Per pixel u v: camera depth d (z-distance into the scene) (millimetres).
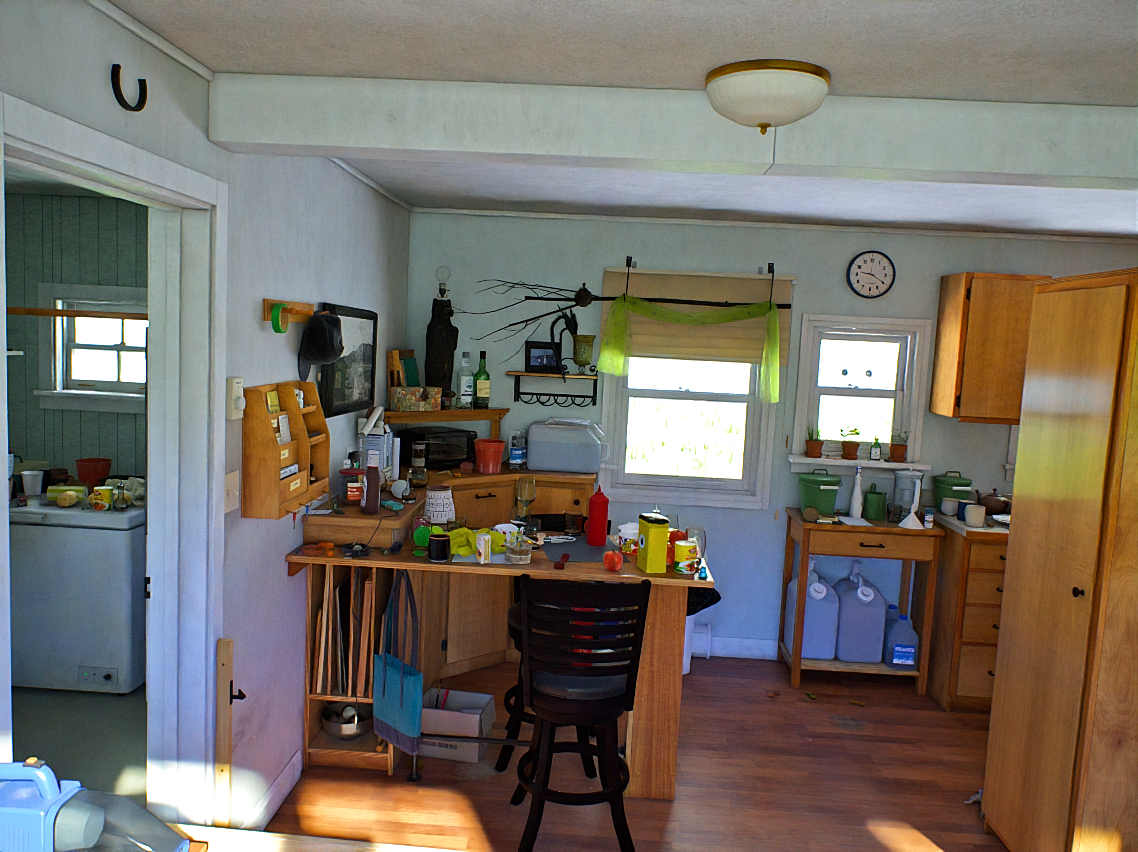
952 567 4301
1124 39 1777
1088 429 2620
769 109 2082
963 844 3133
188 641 2504
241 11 1869
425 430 4508
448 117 2316
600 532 3457
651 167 2413
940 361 4597
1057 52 1872
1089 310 2649
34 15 1633
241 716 2795
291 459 2900
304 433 2945
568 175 3587
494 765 3536
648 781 3333
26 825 1375
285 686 3188
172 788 2537
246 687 2824
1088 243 4603
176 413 2428
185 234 2391
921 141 2266
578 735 3506
